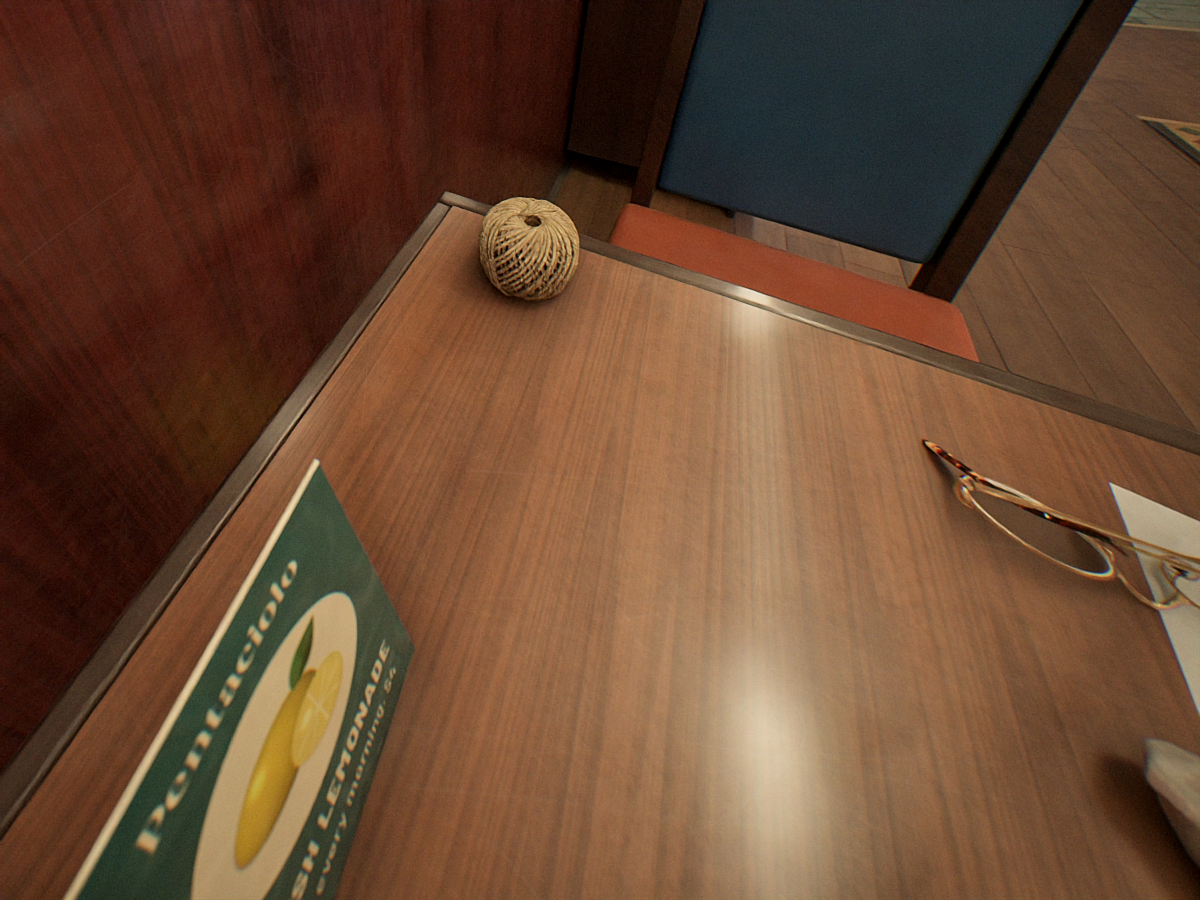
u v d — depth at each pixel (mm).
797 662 217
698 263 749
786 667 216
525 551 255
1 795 198
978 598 231
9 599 277
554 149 1517
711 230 806
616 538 258
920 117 633
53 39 235
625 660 221
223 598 246
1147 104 1865
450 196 503
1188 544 243
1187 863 172
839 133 685
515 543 258
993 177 613
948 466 277
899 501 265
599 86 1491
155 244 311
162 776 115
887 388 316
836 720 203
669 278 400
